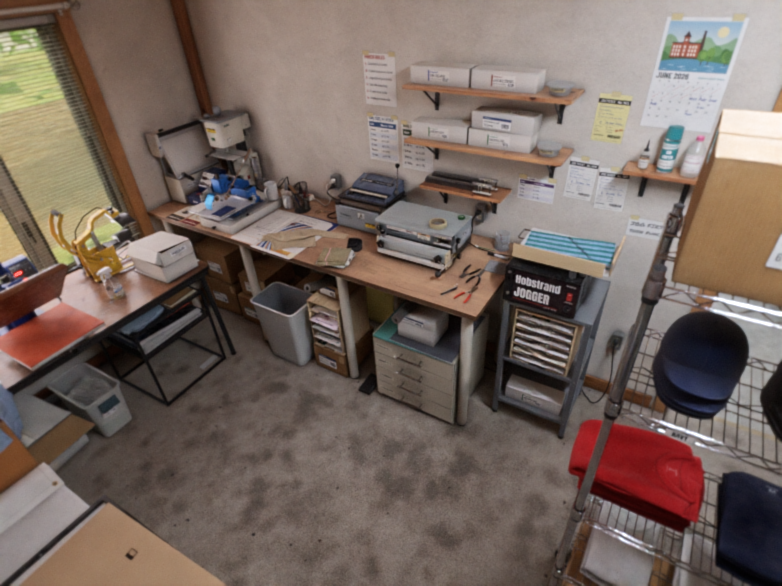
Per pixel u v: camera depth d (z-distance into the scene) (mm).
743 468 2584
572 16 2087
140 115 3240
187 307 3207
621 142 2248
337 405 3078
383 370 2952
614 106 2184
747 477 1421
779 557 1241
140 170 3347
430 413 2929
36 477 1810
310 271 3857
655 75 2040
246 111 3441
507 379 3003
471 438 2824
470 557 2275
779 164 770
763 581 1259
